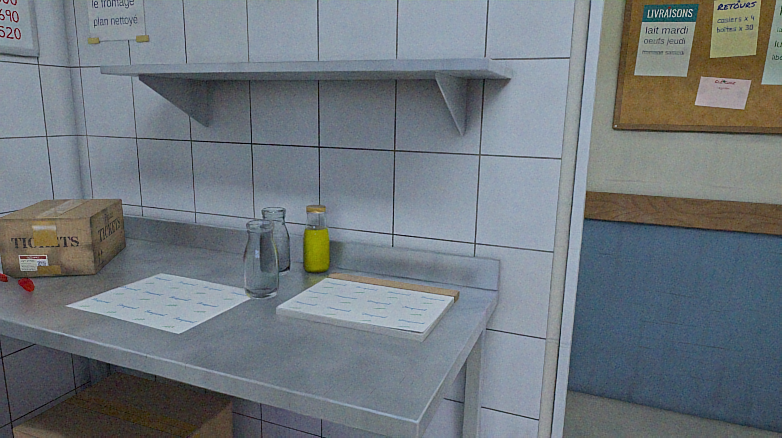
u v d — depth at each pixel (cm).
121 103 150.8
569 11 102.7
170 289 114.4
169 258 137.8
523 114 109.5
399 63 91.6
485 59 86.0
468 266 118.7
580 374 246.0
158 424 125.4
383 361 83.5
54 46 151.1
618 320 235.0
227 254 142.5
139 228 155.3
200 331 93.4
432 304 104.3
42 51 148.1
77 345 90.5
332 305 102.9
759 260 210.2
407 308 102.1
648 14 207.9
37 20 146.0
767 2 193.0
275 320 98.9
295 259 136.2
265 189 137.4
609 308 235.5
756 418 221.2
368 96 121.8
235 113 136.6
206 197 145.4
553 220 111.1
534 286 115.3
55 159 154.6
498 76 101.8
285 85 129.5
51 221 118.8
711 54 202.4
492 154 113.4
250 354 85.1
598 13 100.3
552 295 114.7
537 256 113.8
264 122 133.8
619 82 216.3
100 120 155.1
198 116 136.6
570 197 109.6
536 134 109.2
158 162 149.6
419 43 115.0
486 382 123.8
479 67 86.6
